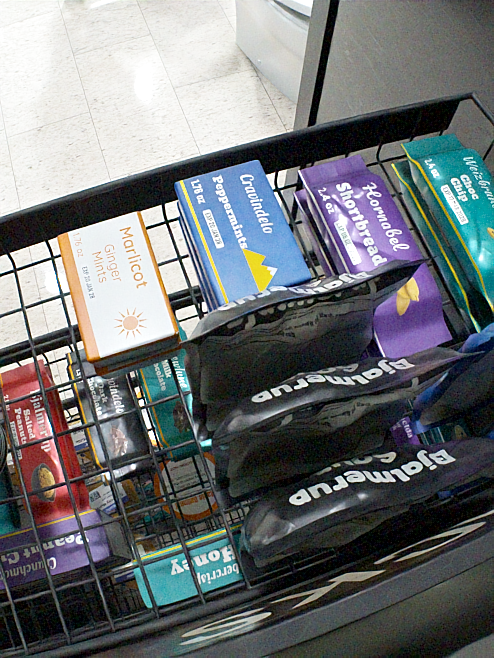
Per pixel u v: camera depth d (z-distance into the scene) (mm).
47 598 1086
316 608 169
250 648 164
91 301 400
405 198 475
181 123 2092
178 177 447
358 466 286
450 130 599
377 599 170
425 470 270
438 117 487
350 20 718
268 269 387
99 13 2309
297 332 311
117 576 779
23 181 1992
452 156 440
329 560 299
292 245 394
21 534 484
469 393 368
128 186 435
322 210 420
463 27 513
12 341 1781
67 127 2079
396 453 292
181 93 2144
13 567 474
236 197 406
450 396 379
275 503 277
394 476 274
